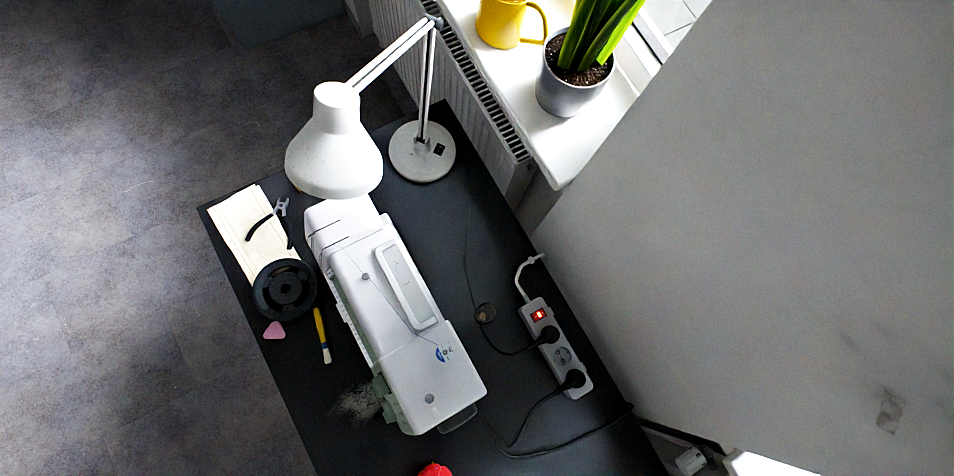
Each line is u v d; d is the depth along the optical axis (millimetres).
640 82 796
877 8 274
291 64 1862
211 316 1582
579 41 633
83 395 1478
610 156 621
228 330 1576
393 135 1011
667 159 516
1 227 1582
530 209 1465
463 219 1001
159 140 1721
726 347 589
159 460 1455
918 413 381
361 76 547
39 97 1713
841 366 431
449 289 958
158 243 1625
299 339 900
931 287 323
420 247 974
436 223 992
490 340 940
